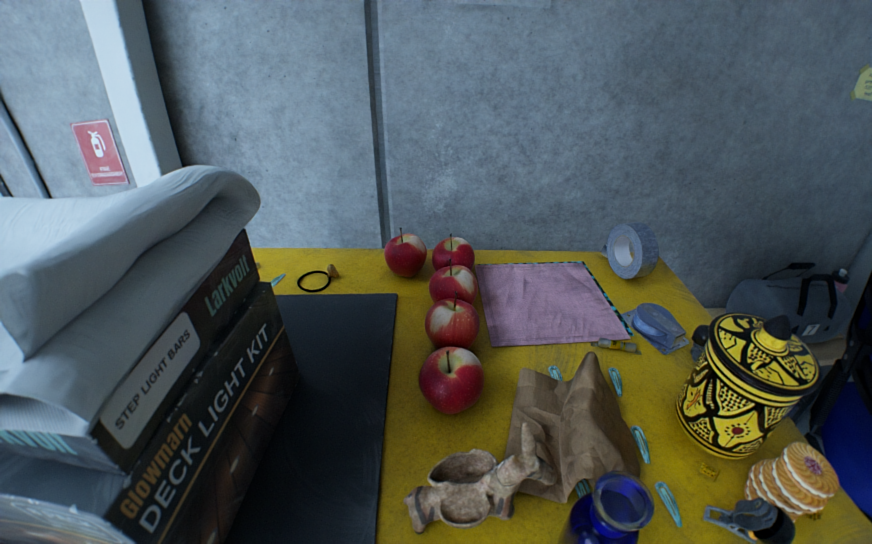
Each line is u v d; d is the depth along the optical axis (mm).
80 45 796
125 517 183
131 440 198
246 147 979
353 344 510
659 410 426
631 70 884
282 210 1085
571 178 1043
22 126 898
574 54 867
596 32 838
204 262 265
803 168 1013
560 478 354
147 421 214
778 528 268
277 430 389
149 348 221
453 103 932
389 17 820
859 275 1179
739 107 923
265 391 369
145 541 196
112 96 772
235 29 816
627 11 809
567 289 637
